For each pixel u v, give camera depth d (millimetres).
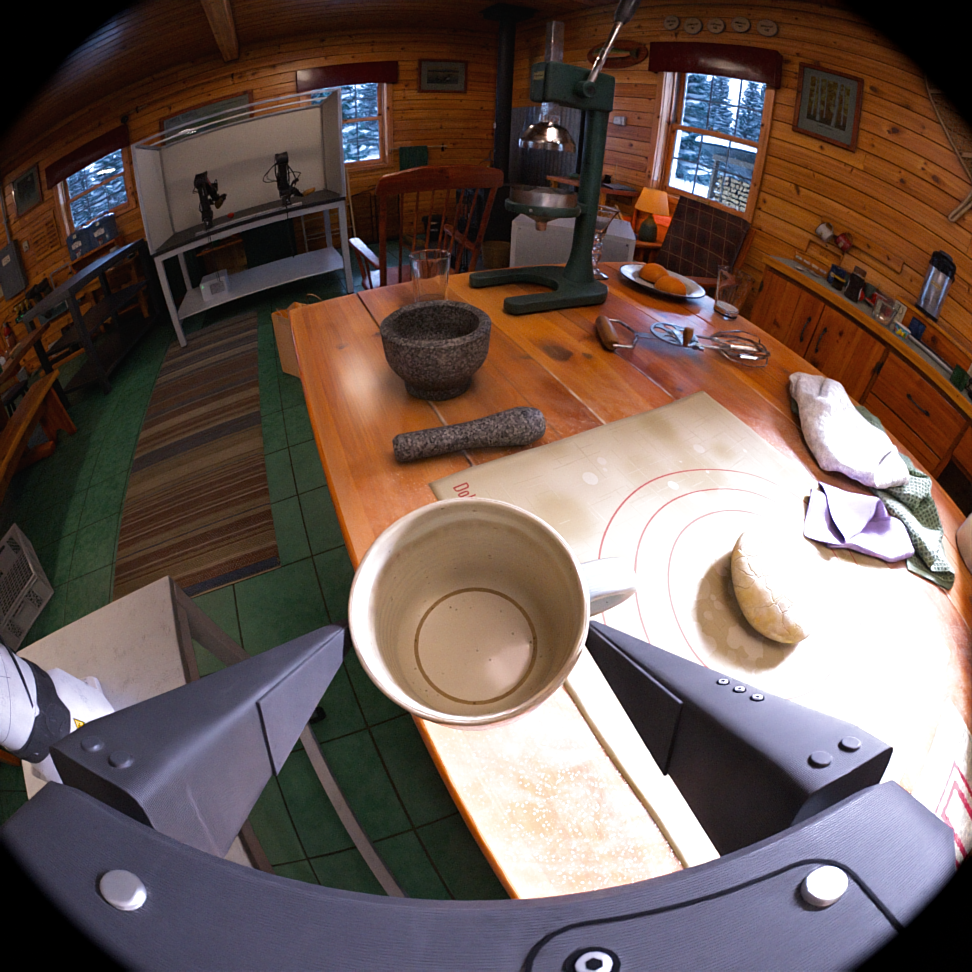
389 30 2281
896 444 493
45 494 1463
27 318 1411
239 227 2139
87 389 2209
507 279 735
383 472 397
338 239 3965
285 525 1452
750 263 2026
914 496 361
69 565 1201
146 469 1617
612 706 254
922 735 186
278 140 2353
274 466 1659
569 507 374
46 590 1054
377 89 2909
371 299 692
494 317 639
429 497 378
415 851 766
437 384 445
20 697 168
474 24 2350
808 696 242
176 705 61
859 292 1187
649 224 2413
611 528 359
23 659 212
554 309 676
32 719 173
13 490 1458
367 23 2046
